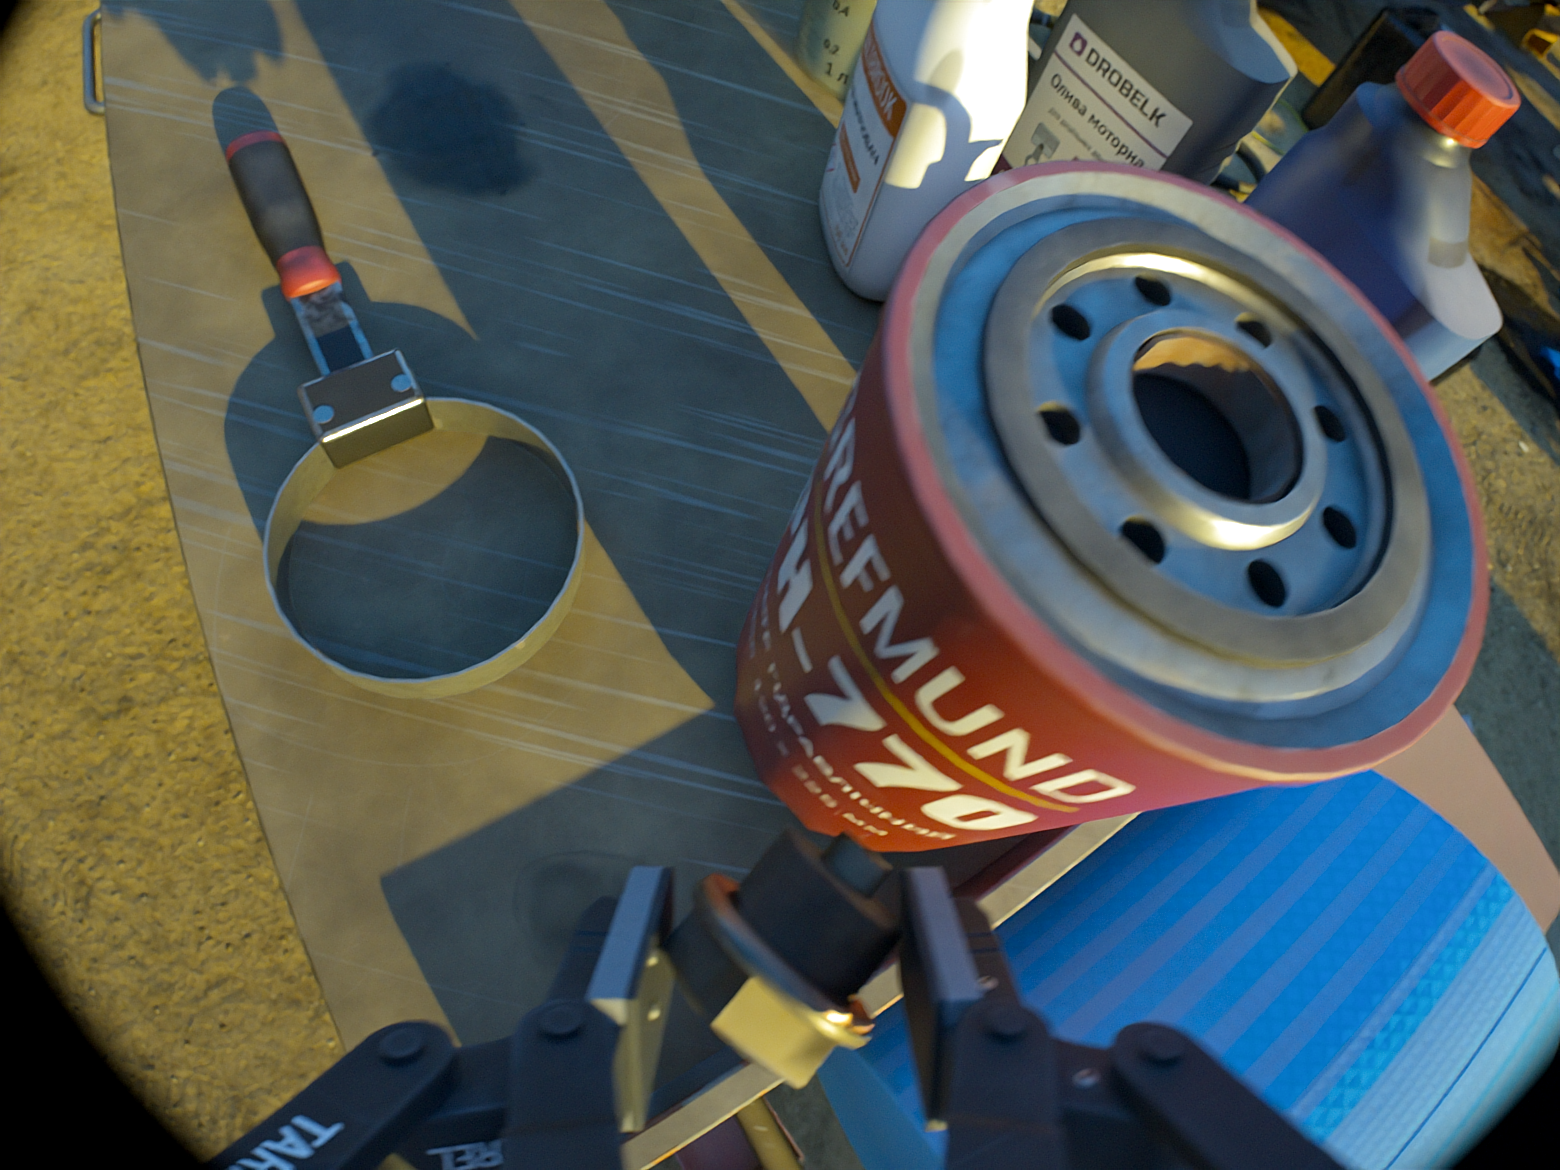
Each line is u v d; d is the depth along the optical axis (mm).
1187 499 127
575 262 397
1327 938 269
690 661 320
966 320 137
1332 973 260
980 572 112
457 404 323
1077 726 116
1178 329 146
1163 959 274
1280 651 116
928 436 122
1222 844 312
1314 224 313
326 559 304
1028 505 121
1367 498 143
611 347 379
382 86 424
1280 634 118
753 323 405
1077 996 269
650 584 330
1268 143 2103
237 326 339
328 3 446
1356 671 122
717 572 339
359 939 249
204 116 387
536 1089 84
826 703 186
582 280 393
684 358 386
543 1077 86
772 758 253
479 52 452
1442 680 122
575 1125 74
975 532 117
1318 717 118
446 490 328
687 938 122
